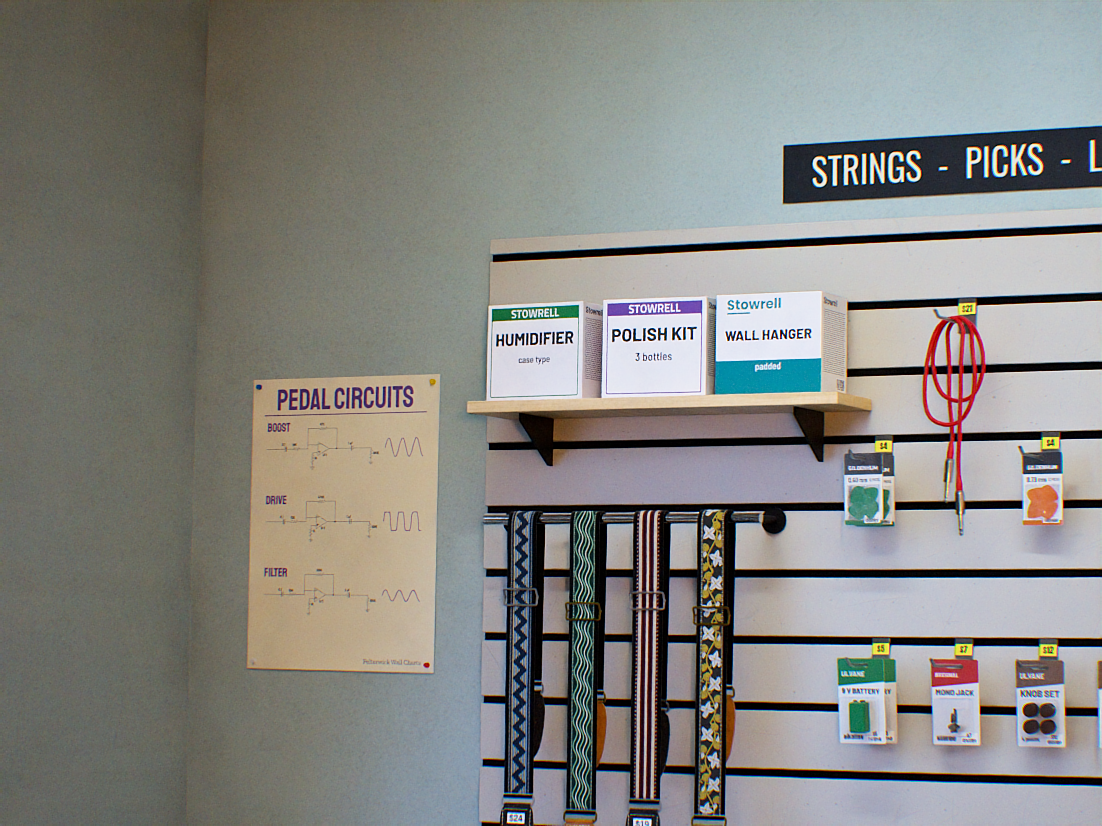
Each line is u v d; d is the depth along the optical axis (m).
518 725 4.718
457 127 4.991
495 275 4.906
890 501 4.518
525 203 4.919
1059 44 4.510
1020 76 4.536
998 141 4.542
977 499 4.489
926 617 4.512
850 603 4.571
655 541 4.635
